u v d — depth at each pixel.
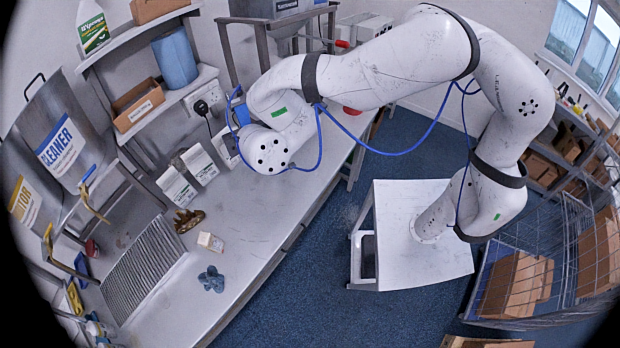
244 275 0.410
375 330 0.766
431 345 0.601
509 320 0.307
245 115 0.383
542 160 1.254
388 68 0.197
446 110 2.163
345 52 1.499
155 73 0.546
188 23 0.557
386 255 0.489
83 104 0.283
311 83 0.230
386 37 0.200
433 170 1.752
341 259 1.174
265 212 0.569
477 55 0.175
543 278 0.480
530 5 0.926
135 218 0.444
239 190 0.618
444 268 0.435
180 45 0.468
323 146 0.786
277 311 0.857
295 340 0.704
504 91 0.157
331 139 0.815
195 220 0.489
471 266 0.420
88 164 0.231
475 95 1.835
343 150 0.774
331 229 1.346
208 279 0.360
